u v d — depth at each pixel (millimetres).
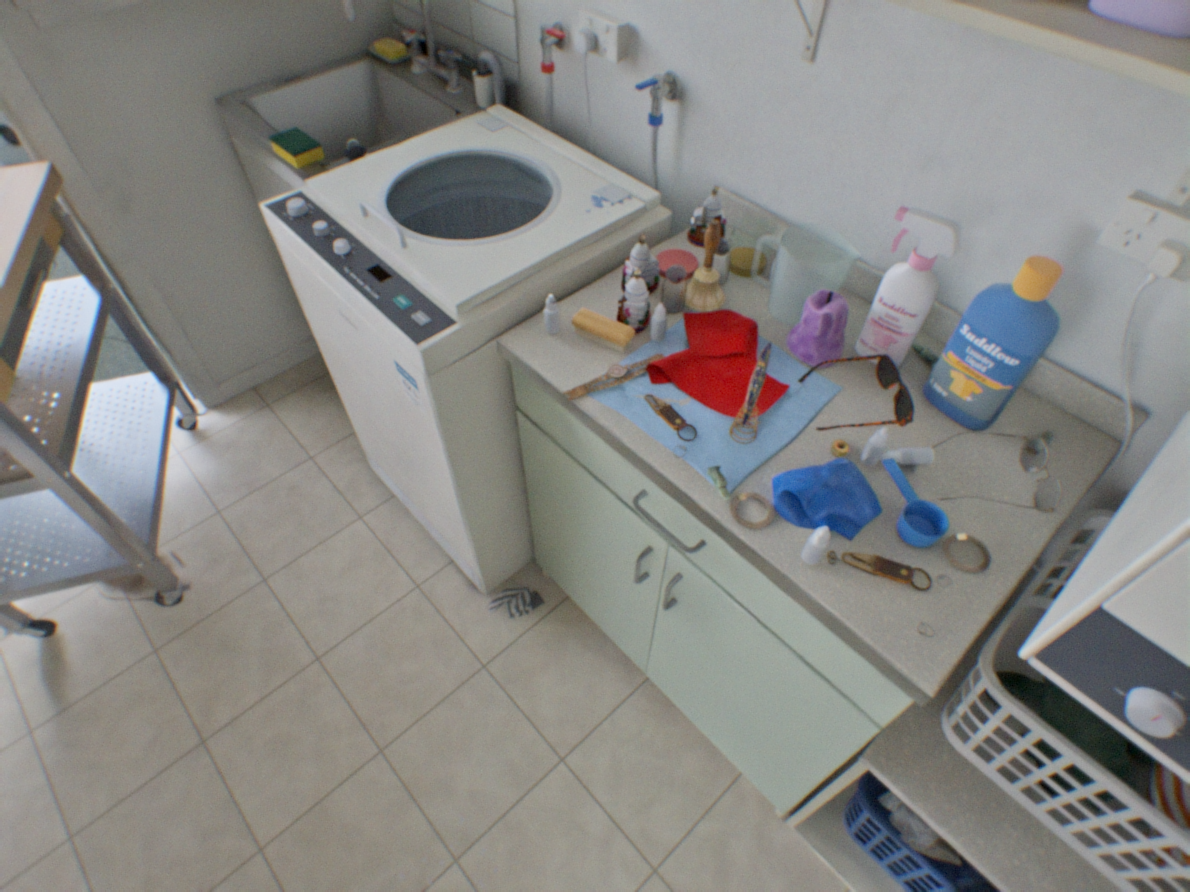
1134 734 635
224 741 1604
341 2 1827
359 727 1626
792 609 952
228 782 1547
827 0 1029
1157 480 722
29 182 1507
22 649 1741
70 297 1703
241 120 1668
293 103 1822
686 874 1439
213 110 1769
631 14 1320
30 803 1515
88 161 1645
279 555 1920
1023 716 867
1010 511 950
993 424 1052
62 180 1595
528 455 1411
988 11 685
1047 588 1249
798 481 914
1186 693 569
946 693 1127
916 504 923
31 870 1433
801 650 995
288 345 2351
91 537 1674
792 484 911
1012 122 931
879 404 1077
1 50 1413
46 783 1542
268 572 1886
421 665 1723
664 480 991
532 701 1668
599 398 1081
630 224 1344
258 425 2224
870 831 1471
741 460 1005
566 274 1257
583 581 1587
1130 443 1044
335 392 2319
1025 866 970
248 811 1510
